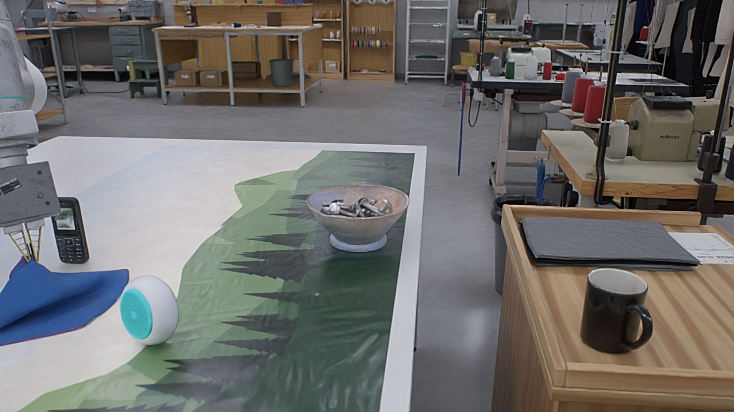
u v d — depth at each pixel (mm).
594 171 1466
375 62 8912
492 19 8064
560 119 6070
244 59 8719
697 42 3976
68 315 847
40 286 828
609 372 693
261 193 1386
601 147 1443
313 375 718
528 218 1193
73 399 670
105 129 5579
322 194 1140
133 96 7327
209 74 6808
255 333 808
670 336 815
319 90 7719
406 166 1610
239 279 963
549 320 802
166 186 1437
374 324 832
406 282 957
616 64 1358
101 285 911
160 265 1012
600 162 1448
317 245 1096
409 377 716
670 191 1437
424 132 5452
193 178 1500
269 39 8572
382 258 1042
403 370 730
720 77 3445
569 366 701
